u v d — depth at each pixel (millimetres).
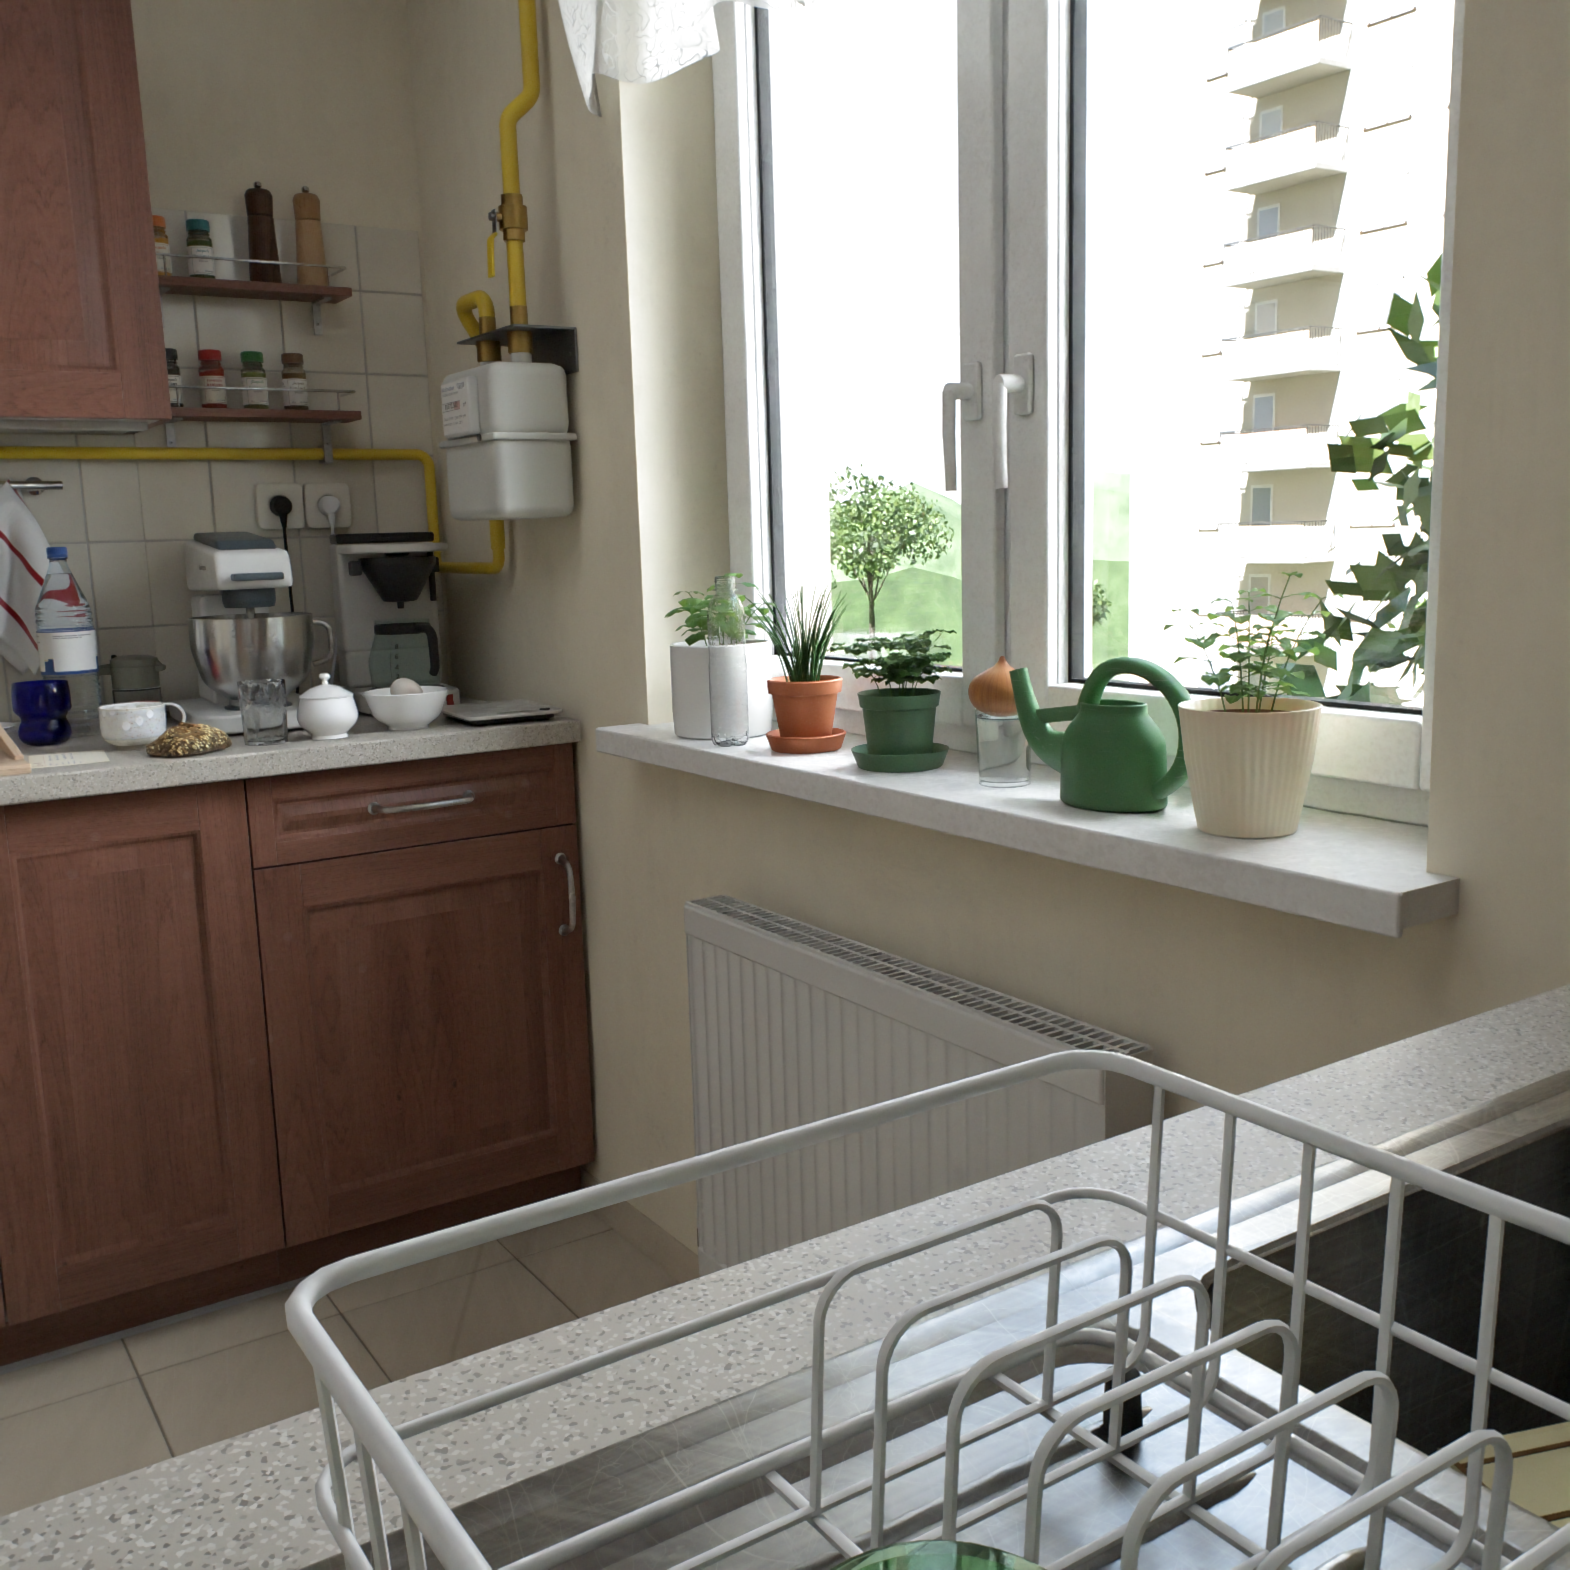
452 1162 2560
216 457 2725
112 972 2223
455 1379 556
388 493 2942
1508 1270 731
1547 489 1128
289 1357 2285
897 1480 495
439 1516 286
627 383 2302
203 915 2287
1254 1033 1421
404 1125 2505
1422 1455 491
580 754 2596
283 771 2288
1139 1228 657
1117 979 1565
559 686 2636
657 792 2374
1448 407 1186
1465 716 1204
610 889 2558
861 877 1932
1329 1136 449
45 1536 476
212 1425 2115
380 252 2878
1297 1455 466
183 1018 2287
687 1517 477
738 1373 554
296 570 2863
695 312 2332
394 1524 475
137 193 2341
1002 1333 571
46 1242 2218
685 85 2277
